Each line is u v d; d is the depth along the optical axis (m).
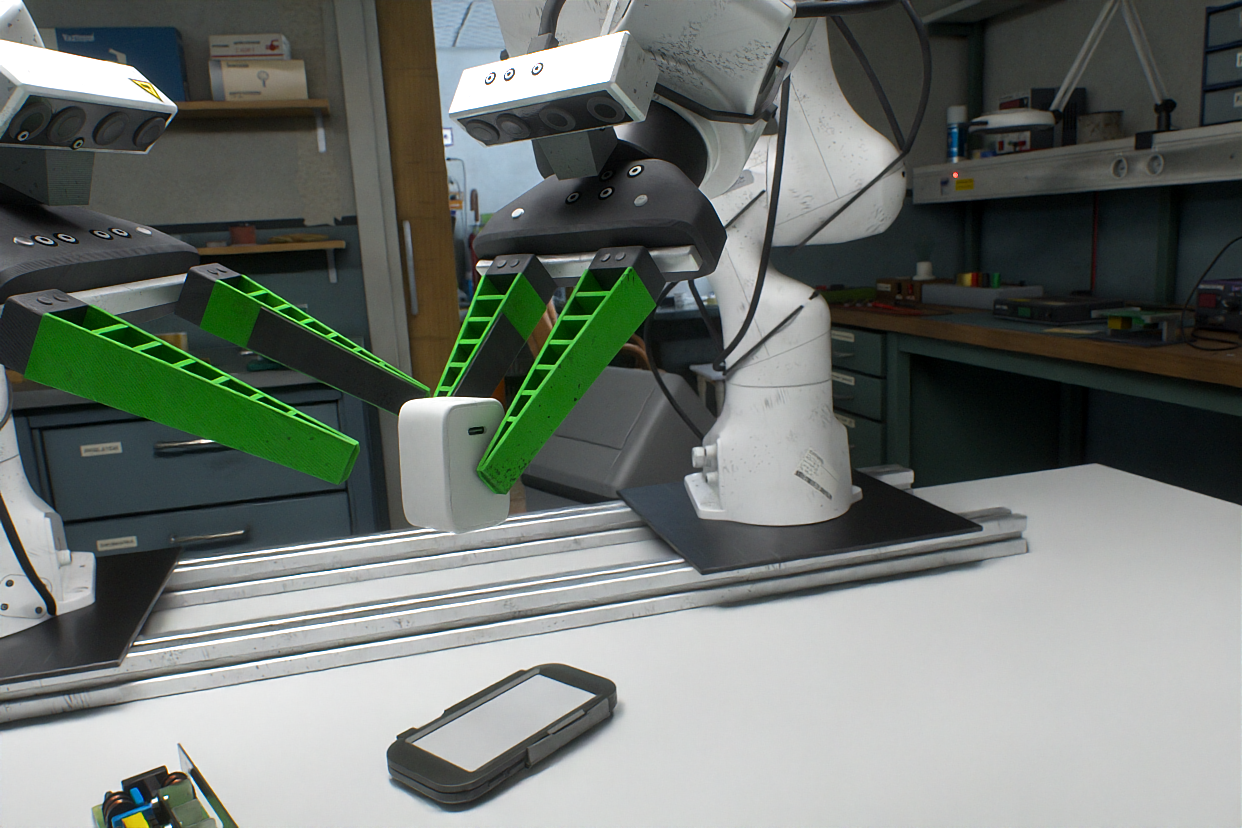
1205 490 2.254
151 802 0.564
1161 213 2.245
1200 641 0.758
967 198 2.650
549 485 2.028
